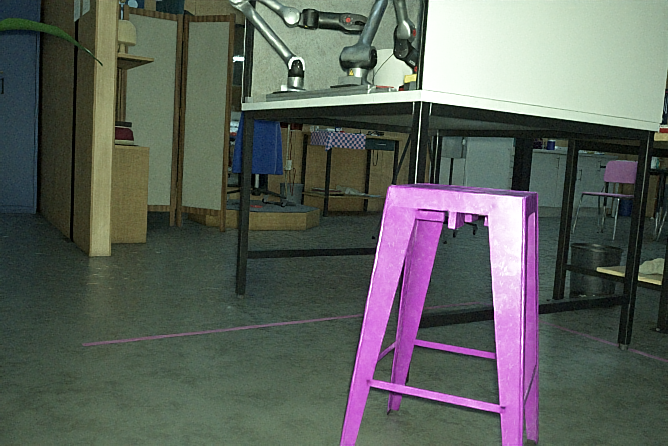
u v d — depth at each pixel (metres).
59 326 2.285
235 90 6.705
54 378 1.793
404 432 1.593
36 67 5.325
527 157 6.227
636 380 2.108
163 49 5.037
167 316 2.511
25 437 1.434
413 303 1.644
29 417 1.536
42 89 5.380
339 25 2.503
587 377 2.107
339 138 6.755
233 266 3.650
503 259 1.244
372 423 1.634
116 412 1.598
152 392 1.741
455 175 7.747
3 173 5.291
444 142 5.793
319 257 4.159
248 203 2.846
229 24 4.928
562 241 3.242
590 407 1.842
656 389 2.032
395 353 1.650
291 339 2.315
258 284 3.213
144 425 1.536
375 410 1.719
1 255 3.519
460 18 1.807
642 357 2.377
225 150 5.018
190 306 2.689
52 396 1.669
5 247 3.771
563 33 2.038
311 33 2.959
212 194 5.103
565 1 2.025
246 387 1.823
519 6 1.922
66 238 4.218
